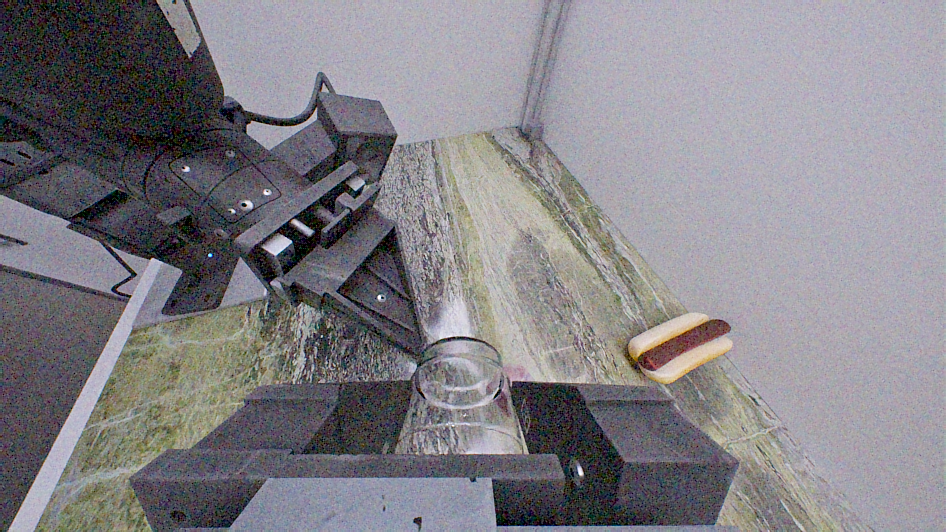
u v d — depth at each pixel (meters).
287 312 0.341
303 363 0.304
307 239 0.125
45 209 0.209
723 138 0.263
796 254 0.232
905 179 0.172
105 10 0.055
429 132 0.577
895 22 0.162
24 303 0.484
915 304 0.180
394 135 0.166
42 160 0.202
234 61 0.382
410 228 0.432
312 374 0.297
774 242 0.244
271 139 0.492
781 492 0.242
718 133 0.266
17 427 0.442
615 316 0.343
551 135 0.559
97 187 0.229
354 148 0.157
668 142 0.318
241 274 0.362
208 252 0.336
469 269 0.385
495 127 0.617
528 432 0.105
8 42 0.053
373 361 0.306
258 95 0.426
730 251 0.282
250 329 0.327
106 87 0.066
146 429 0.265
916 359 0.185
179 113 0.081
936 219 0.165
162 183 0.095
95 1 0.053
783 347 0.257
